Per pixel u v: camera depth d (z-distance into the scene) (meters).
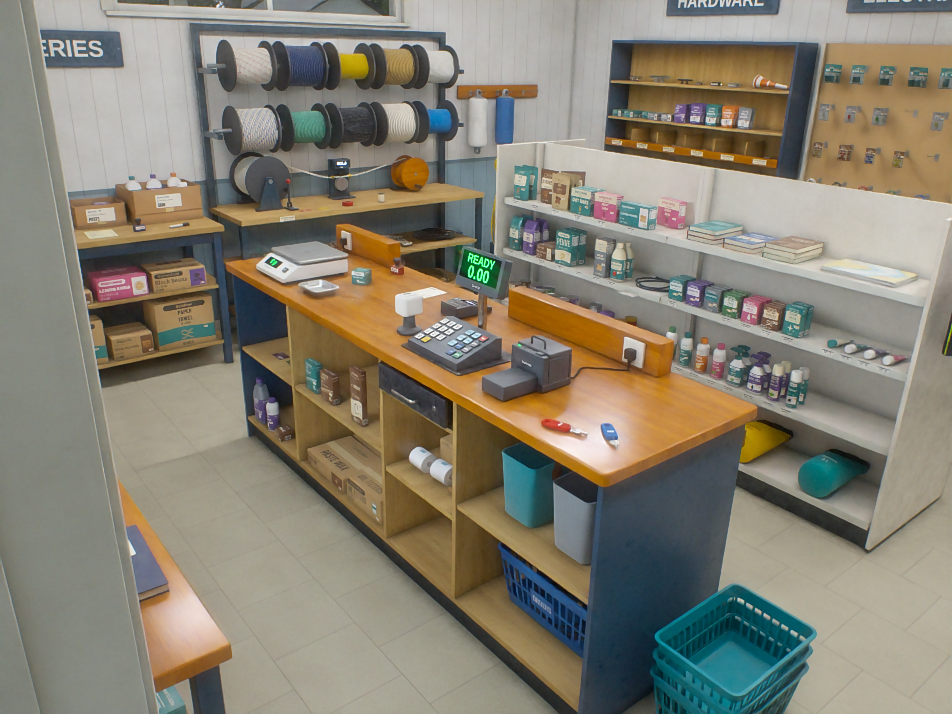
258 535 3.174
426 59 5.380
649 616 2.282
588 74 6.602
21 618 0.585
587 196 4.012
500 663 2.541
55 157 0.514
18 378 0.533
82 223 4.380
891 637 2.693
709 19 5.598
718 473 2.283
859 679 2.507
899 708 2.397
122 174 4.704
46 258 0.522
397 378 2.593
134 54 4.547
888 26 4.669
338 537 3.174
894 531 3.301
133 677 0.661
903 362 3.020
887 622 2.764
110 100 4.541
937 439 3.256
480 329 2.615
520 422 2.147
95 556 0.607
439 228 6.064
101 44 4.406
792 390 3.321
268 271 3.406
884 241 3.143
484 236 6.668
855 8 4.776
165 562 1.564
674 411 2.235
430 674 2.490
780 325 3.330
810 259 3.296
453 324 2.660
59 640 0.609
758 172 5.511
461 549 2.601
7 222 0.501
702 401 2.304
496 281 2.516
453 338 2.592
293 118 4.957
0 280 0.509
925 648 2.645
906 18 4.582
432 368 2.494
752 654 2.417
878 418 3.280
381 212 5.945
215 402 4.340
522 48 6.317
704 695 2.092
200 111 4.830
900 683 2.494
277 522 3.264
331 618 2.723
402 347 2.662
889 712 2.381
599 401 2.287
